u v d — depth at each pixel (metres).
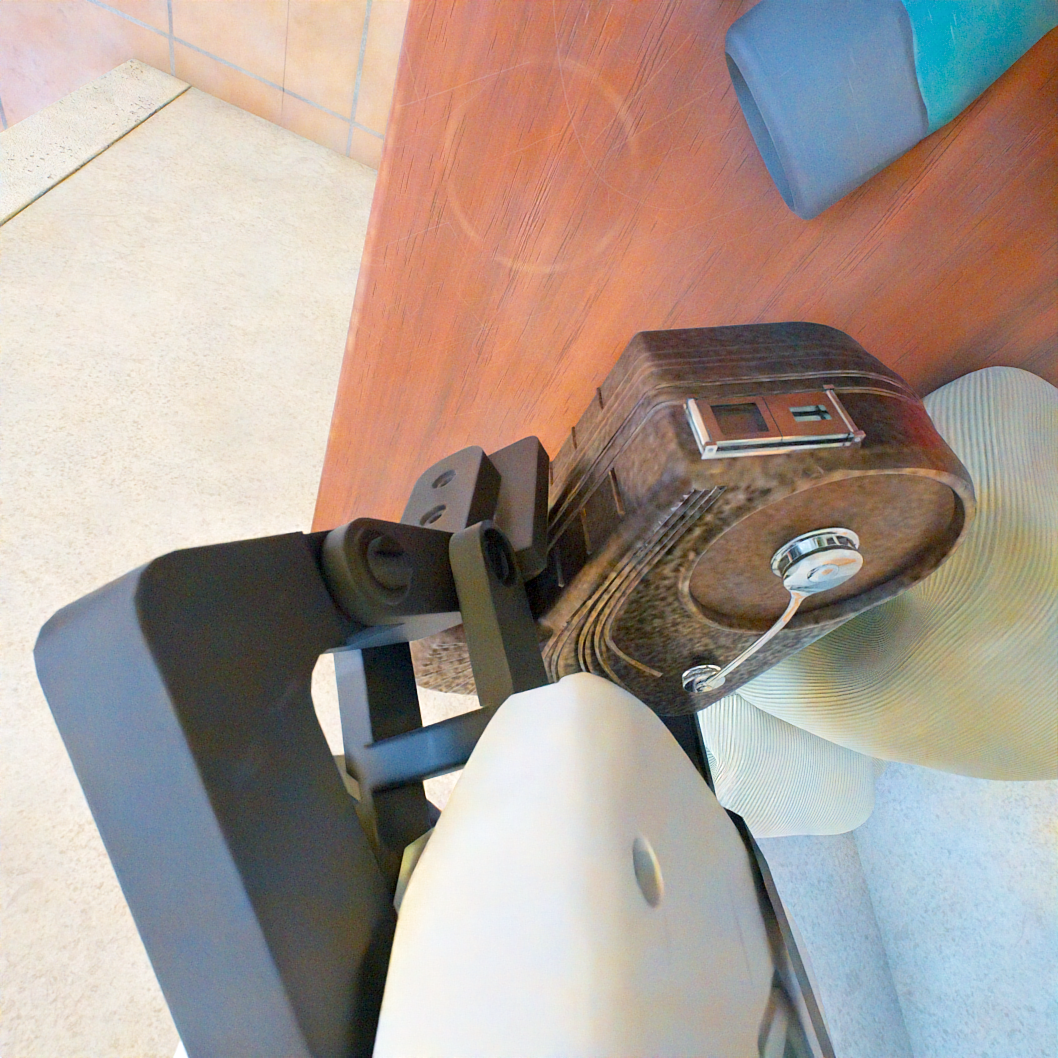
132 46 0.810
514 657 0.074
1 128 0.896
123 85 0.771
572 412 0.276
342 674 0.082
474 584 0.077
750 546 0.099
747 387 0.092
